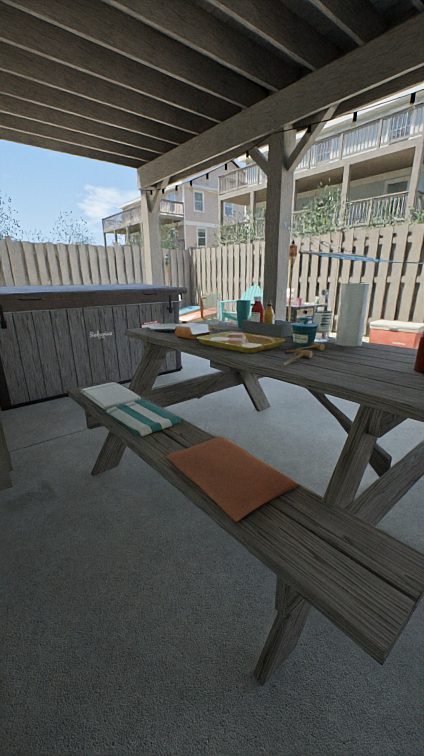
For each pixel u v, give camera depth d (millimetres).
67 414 2636
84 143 4157
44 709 832
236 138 3467
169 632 1009
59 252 6911
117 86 3181
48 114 3525
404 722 801
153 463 1147
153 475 1811
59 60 2532
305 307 5027
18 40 2345
